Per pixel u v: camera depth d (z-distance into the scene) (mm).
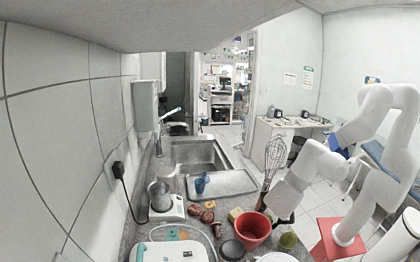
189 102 2095
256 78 2122
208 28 228
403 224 297
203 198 570
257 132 2328
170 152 939
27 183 87
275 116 2295
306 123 2120
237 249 287
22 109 87
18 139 82
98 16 125
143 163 686
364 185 299
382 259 330
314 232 1111
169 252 282
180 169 1100
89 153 247
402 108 185
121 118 449
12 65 62
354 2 975
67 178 168
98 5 99
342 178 280
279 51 2029
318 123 2163
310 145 334
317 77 2310
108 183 316
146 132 629
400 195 156
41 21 75
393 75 874
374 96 234
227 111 4312
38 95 113
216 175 730
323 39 2028
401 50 621
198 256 278
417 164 123
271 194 414
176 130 2208
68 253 115
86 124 241
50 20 84
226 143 1082
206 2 129
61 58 147
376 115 227
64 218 138
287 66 2140
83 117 230
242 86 4180
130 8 127
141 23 184
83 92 226
